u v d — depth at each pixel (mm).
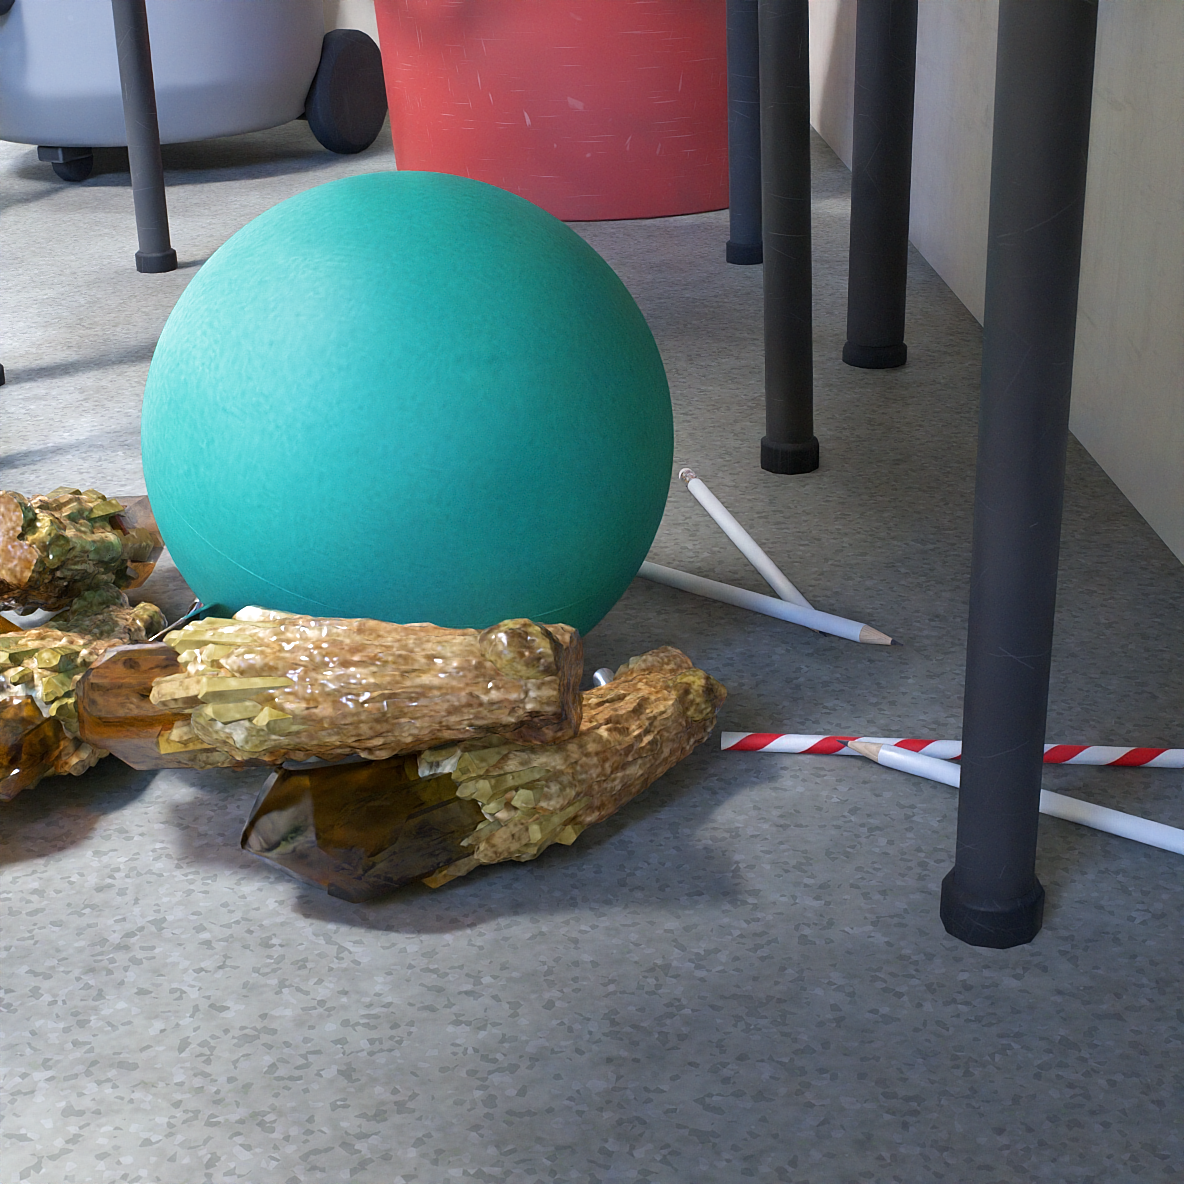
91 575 681
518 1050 472
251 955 513
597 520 590
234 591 593
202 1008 491
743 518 819
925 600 732
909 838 564
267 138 1804
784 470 871
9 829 580
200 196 1536
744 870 550
